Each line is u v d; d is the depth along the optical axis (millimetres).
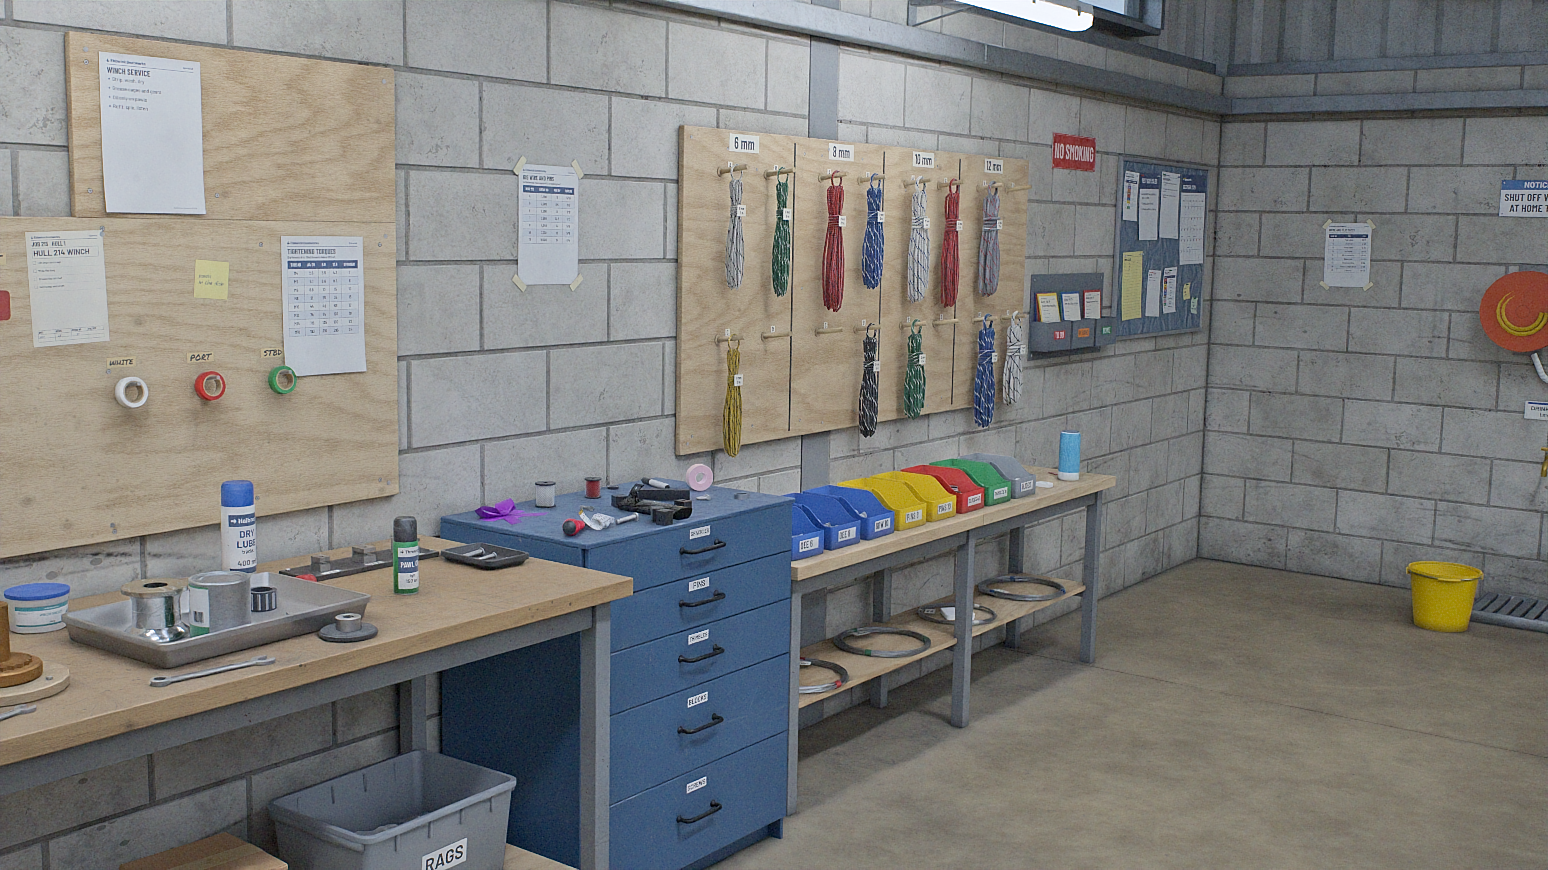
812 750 4771
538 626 3013
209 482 3102
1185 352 7351
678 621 3611
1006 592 5577
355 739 3497
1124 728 5043
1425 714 5251
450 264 3595
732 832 3865
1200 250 7344
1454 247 6871
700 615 3677
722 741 3795
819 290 4782
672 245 4229
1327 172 7170
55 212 2813
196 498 3081
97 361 2884
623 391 4122
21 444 2780
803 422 4778
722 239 4368
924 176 5225
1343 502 7265
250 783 3276
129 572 2999
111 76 2852
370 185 3358
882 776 4557
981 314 5638
